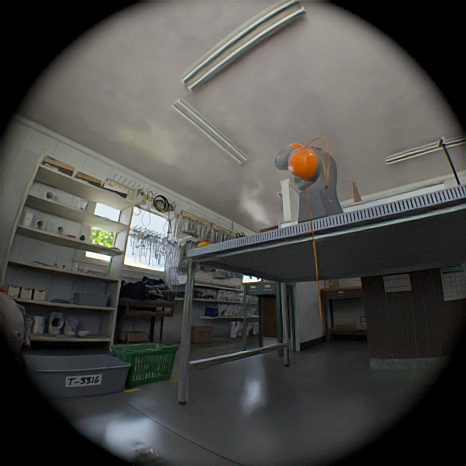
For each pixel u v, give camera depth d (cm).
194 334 337.2
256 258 138.9
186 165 339.1
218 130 264.9
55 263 211.4
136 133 274.2
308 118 248.5
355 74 191.1
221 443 73.6
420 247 111.1
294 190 380.9
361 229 77.8
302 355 249.5
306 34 160.7
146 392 122.9
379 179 358.6
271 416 97.6
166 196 397.5
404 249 115.0
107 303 266.9
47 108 223.5
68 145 274.6
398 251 119.0
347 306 378.7
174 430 81.6
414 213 68.1
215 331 427.7
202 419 93.6
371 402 104.0
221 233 465.4
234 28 159.5
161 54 179.7
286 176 362.3
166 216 381.2
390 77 187.6
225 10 145.2
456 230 85.5
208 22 154.6
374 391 119.9
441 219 75.1
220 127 266.2
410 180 354.5
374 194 399.0
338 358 224.7
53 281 235.9
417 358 150.0
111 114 242.8
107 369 115.3
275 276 208.4
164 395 120.7
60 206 223.6
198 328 338.7
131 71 193.7
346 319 373.4
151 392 123.7
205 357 236.0
